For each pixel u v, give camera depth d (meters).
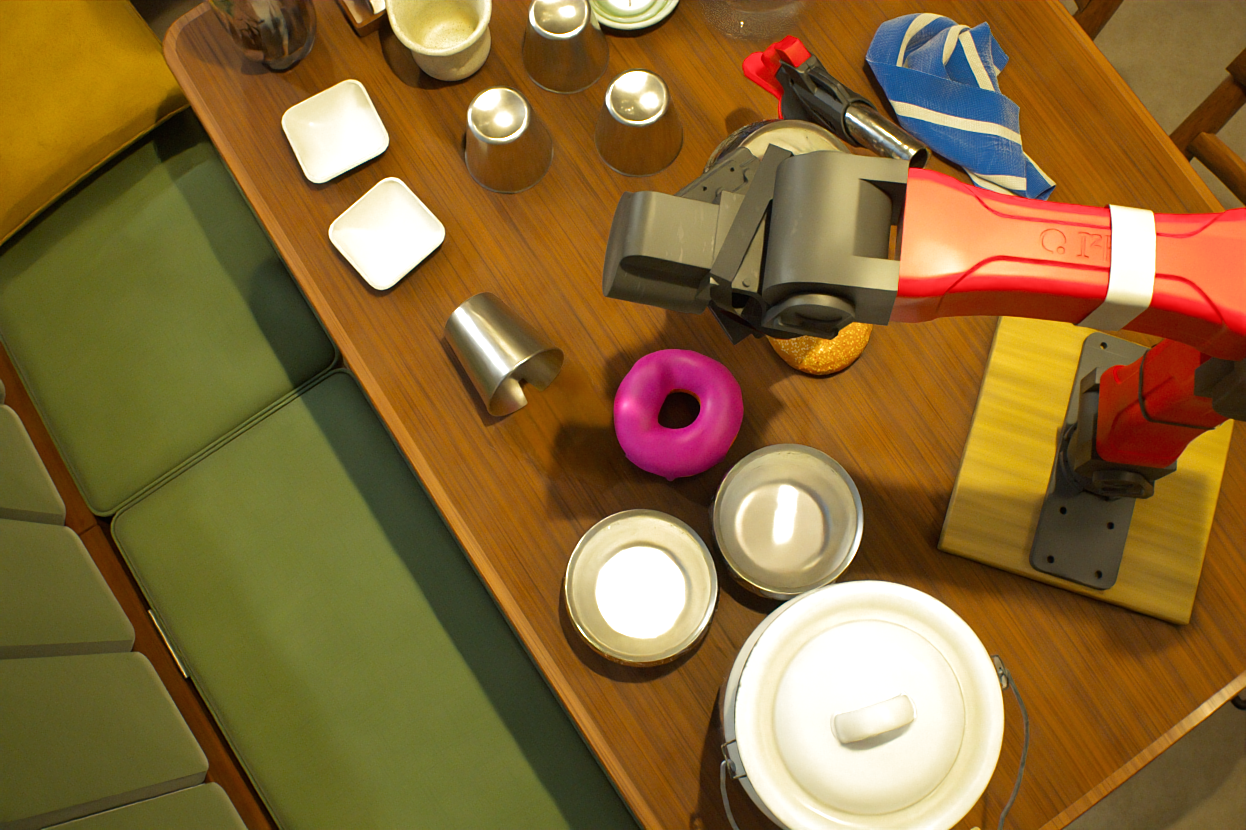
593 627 1.039
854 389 1.087
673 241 0.677
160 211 1.437
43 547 1.222
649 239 0.674
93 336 1.409
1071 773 1.016
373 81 1.157
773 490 1.070
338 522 1.357
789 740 0.822
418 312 1.110
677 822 1.017
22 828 0.953
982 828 1.010
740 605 1.052
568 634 1.050
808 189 0.639
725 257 0.672
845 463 1.074
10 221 1.376
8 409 1.337
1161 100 1.916
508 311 1.060
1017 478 1.051
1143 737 1.020
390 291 1.115
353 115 1.142
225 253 1.423
